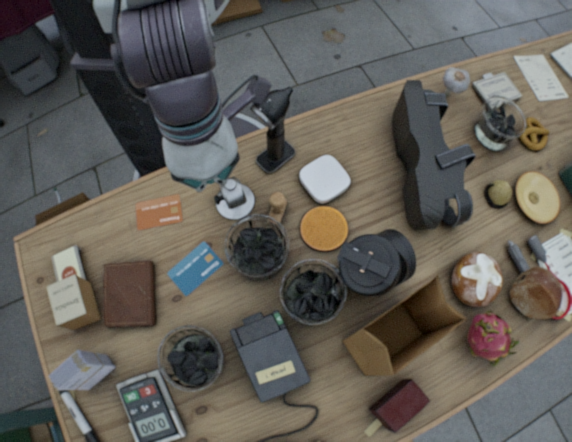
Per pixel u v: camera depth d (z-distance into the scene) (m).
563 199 0.772
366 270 0.593
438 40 1.877
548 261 0.723
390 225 0.749
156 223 0.747
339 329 0.684
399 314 0.693
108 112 0.845
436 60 1.828
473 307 0.695
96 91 0.773
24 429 0.791
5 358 1.328
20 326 1.376
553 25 1.978
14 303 1.407
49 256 0.722
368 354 0.602
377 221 0.752
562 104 0.863
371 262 0.577
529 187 0.775
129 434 0.613
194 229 0.744
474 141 0.815
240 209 0.750
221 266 0.721
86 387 0.617
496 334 0.592
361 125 0.823
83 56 0.691
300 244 0.736
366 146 0.806
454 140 0.815
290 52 1.824
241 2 1.892
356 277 0.607
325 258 0.728
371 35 1.873
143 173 1.123
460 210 0.675
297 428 0.625
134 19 0.259
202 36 0.268
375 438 0.618
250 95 0.428
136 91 0.320
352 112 0.834
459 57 1.842
